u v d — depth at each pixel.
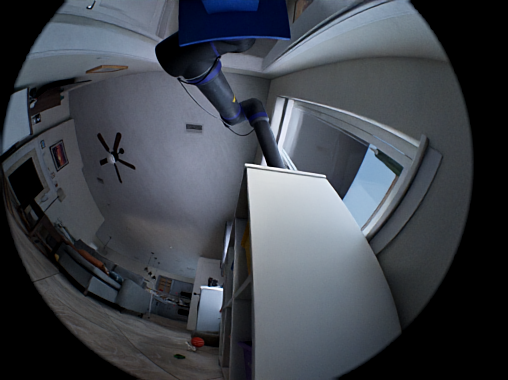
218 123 2.391
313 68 0.729
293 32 0.444
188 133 2.475
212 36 0.213
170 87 2.083
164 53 0.319
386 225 0.220
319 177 0.539
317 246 0.256
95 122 2.283
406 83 0.156
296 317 0.123
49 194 1.361
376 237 0.241
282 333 0.100
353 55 0.331
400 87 0.183
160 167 2.814
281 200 0.390
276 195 0.407
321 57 0.511
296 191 0.437
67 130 2.003
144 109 2.242
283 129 1.297
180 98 2.182
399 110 0.207
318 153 2.830
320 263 0.217
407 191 0.176
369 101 0.330
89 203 3.324
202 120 2.367
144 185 3.065
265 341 0.090
